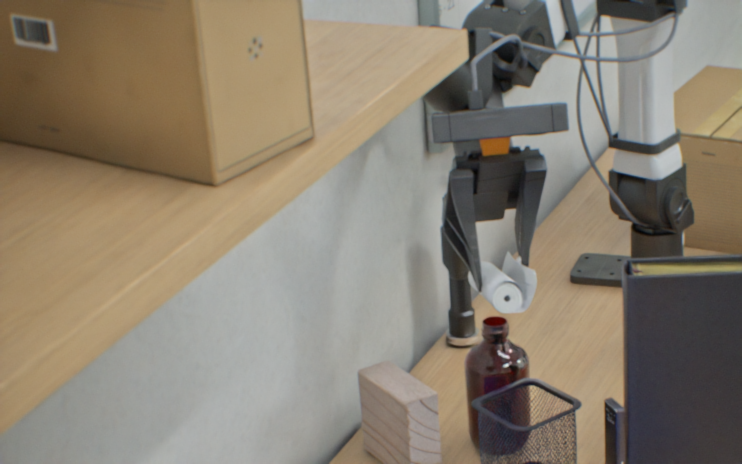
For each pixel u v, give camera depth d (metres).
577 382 1.804
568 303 1.977
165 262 0.853
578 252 2.106
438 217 1.904
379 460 1.677
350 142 1.035
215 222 0.895
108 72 0.947
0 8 0.974
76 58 0.957
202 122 0.924
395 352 1.838
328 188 1.633
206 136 0.927
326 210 1.635
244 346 1.515
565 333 1.908
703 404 1.540
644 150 1.901
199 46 0.903
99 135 0.974
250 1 0.929
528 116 1.528
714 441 1.558
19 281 0.837
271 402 1.578
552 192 2.269
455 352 1.878
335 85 1.090
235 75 0.932
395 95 1.089
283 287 1.571
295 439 1.636
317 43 1.174
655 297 1.491
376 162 1.729
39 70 0.978
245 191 0.931
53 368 0.773
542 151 2.209
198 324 1.434
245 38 0.932
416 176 1.830
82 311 0.803
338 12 1.605
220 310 1.466
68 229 0.894
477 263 1.597
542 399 1.774
